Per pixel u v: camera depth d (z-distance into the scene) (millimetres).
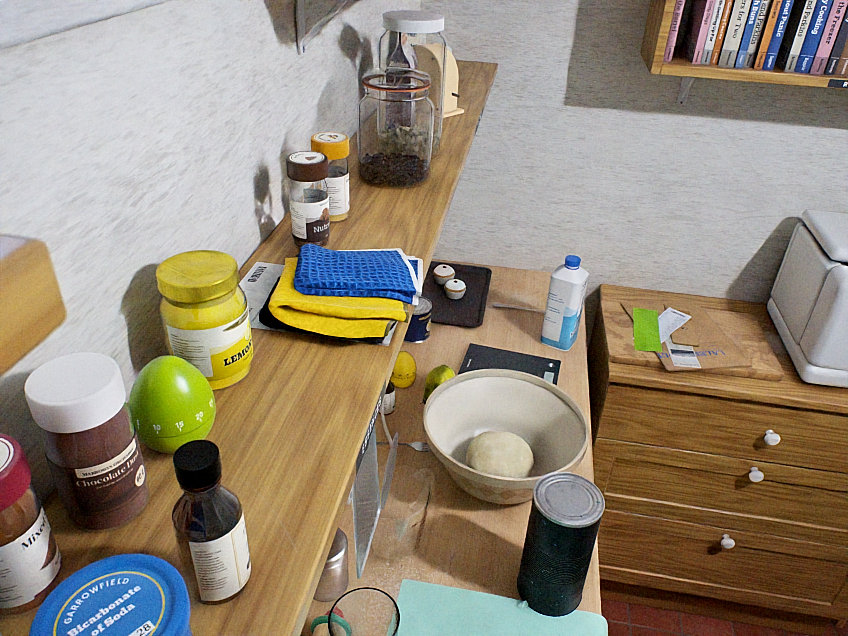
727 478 1702
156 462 498
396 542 1127
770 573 1850
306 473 495
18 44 374
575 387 1499
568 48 1625
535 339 1651
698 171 1726
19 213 411
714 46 1399
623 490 1782
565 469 1101
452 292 1769
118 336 533
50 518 451
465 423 1314
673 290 1911
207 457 360
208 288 518
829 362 1513
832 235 1541
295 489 481
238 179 720
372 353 623
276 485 484
